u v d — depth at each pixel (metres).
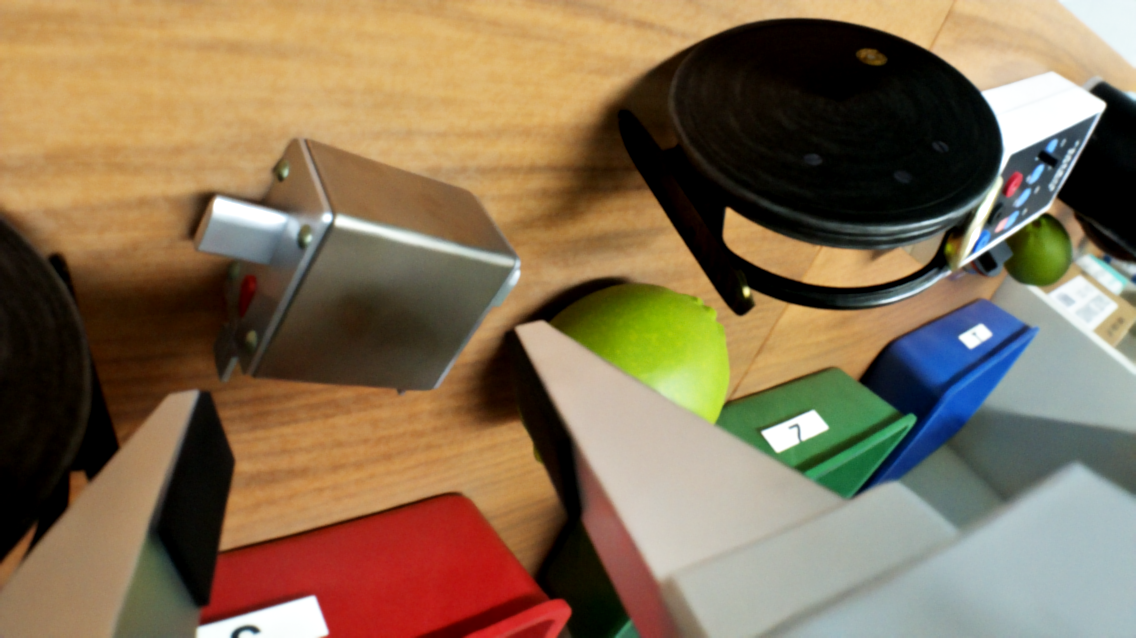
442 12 0.137
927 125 0.161
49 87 0.094
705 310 0.216
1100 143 0.430
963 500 0.613
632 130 0.183
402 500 0.231
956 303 0.567
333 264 0.120
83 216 0.109
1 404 0.068
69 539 0.056
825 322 0.380
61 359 0.081
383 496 0.222
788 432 0.344
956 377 0.463
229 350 0.128
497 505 0.276
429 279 0.137
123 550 0.056
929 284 0.159
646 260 0.235
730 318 0.301
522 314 0.211
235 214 0.115
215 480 0.082
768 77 0.174
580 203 0.197
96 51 0.096
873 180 0.146
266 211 0.120
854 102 0.167
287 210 0.125
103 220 0.112
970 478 0.648
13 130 0.092
